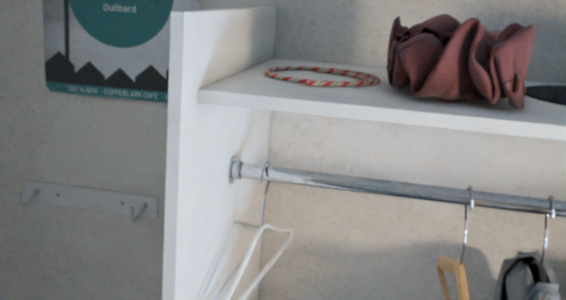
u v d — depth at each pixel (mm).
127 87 1405
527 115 837
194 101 849
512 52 837
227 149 1040
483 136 1292
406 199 1347
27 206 1517
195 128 865
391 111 815
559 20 1222
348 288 1411
